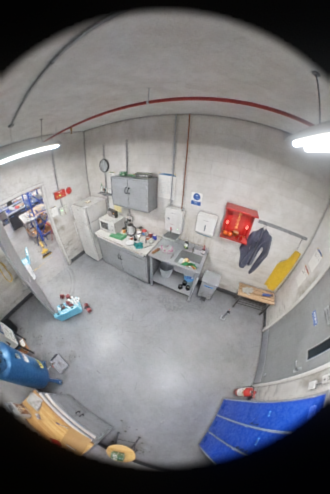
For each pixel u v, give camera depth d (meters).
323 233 1.149
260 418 0.314
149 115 1.647
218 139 1.503
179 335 2.048
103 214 3.067
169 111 1.415
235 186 1.730
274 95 0.422
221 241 2.257
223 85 0.544
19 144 1.241
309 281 1.241
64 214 2.653
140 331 2.079
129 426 0.709
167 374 1.491
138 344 1.884
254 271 2.206
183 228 2.483
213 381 1.348
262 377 1.097
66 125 1.465
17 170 1.427
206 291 2.534
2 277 1.526
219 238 2.248
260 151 1.325
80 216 2.723
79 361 1.459
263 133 1.178
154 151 1.987
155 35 0.150
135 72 0.466
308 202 1.260
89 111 1.118
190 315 2.367
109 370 1.452
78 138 2.277
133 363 1.607
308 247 1.486
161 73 0.493
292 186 1.309
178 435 0.605
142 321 2.239
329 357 0.341
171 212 2.285
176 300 2.635
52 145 1.085
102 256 3.272
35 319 1.818
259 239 1.835
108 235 2.802
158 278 2.818
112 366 1.517
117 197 2.449
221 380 1.342
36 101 0.439
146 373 1.490
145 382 1.366
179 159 1.895
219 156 1.623
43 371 0.887
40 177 1.911
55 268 3.011
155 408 1.015
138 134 1.927
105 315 2.253
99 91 0.664
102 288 2.741
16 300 1.826
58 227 2.658
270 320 1.880
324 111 0.230
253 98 0.593
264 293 2.146
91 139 2.344
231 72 0.363
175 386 1.326
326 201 1.076
